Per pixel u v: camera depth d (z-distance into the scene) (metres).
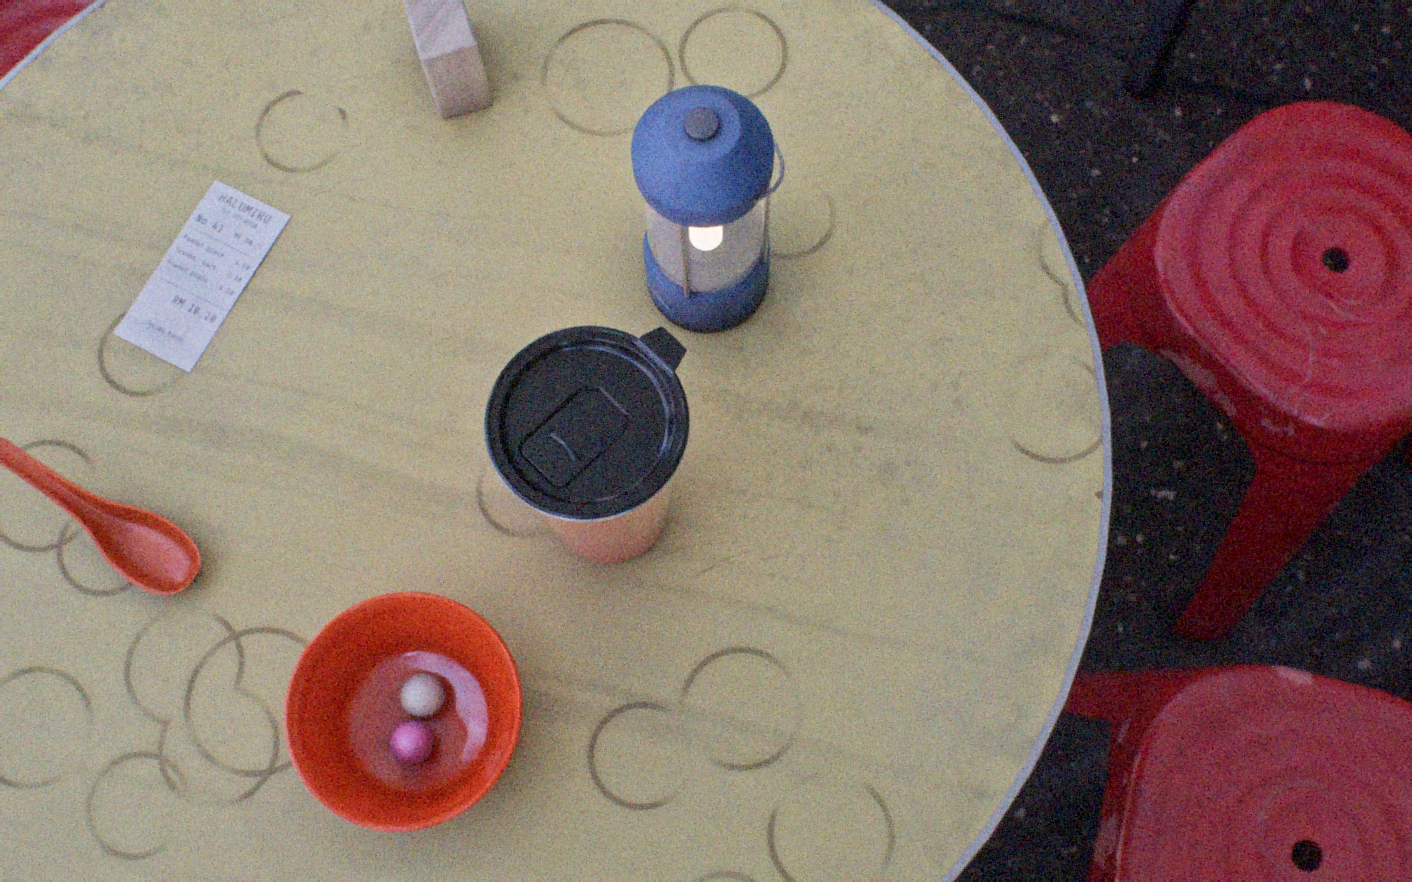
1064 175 1.863
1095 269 1.827
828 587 0.972
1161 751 1.222
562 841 0.931
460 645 0.941
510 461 0.822
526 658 0.964
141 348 1.031
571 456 0.825
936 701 0.949
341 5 1.103
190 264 1.046
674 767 0.942
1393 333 1.321
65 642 0.974
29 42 1.440
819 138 1.062
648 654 0.962
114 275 1.047
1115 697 1.361
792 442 1.000
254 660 0.968
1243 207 1.358
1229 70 1.899
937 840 0.925
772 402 1.008
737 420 1.005
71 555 0.990
